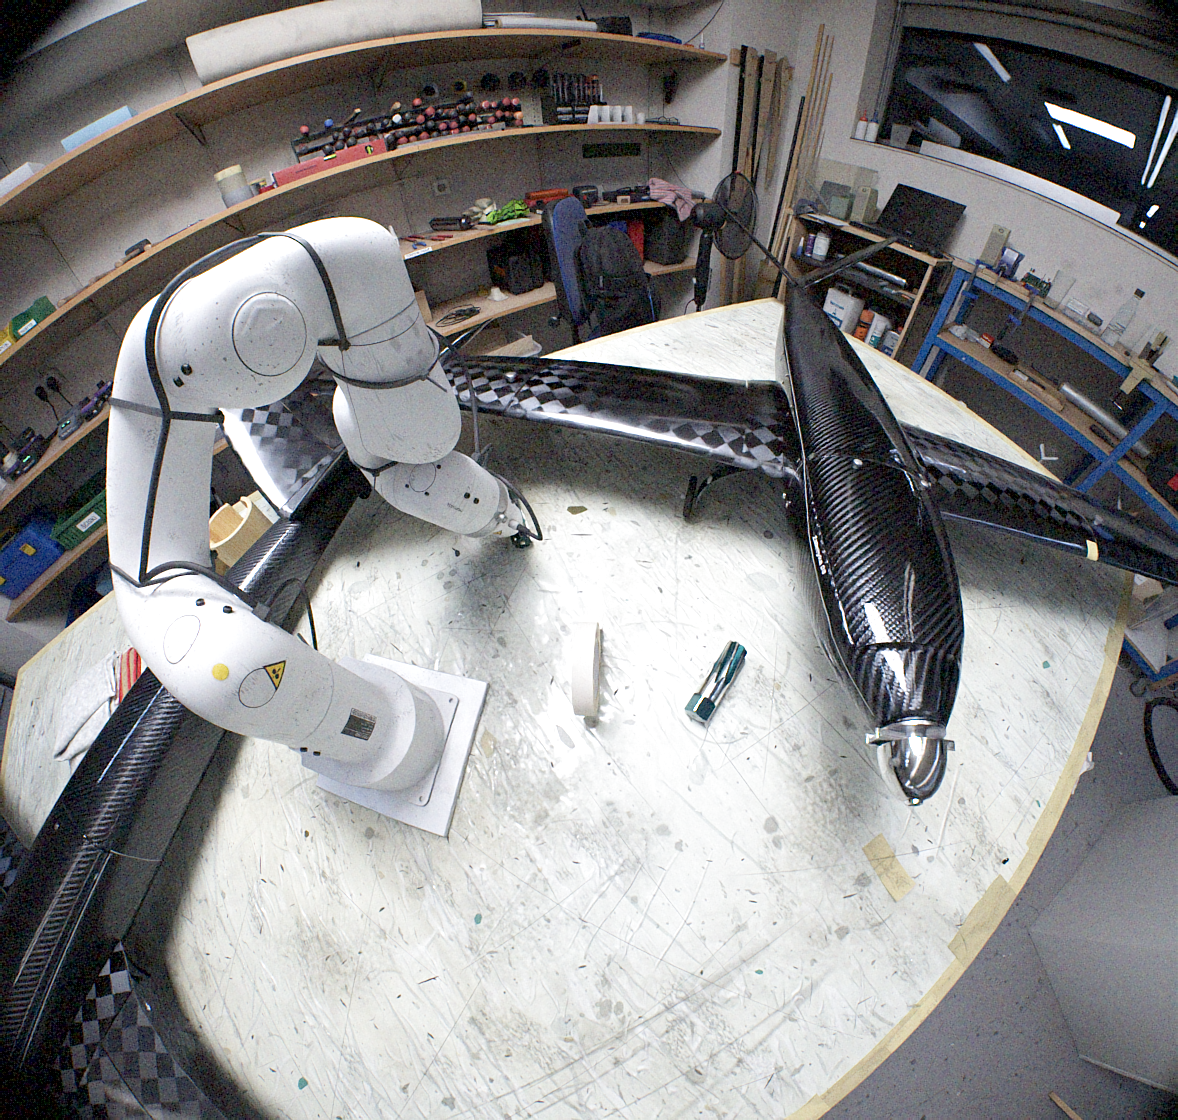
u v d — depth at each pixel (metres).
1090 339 0.788
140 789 0.238
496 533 0.465
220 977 0.225
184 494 0.202
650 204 1.531
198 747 0.313
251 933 0.263
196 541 0.219
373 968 0.265
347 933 0.282
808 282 0.885
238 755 0.379
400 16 0.545
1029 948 0.655
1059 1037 0.442
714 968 0.275
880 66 0.957
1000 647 0.435
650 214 1.740
